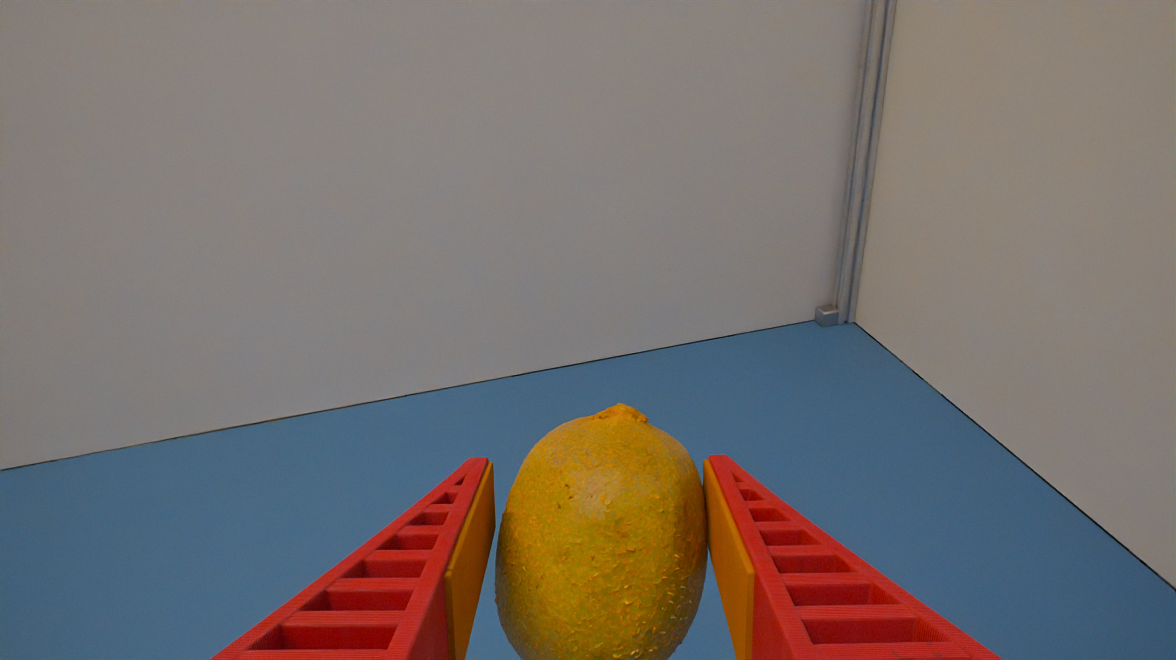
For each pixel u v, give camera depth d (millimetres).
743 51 777
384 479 726
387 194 740
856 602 121
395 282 780
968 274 749
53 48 614
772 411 798
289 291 754
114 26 620
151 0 619
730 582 143
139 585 625
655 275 860
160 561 646
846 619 111
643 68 756
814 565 130
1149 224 566
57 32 610
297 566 638
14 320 694
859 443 752
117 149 659
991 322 731
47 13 603
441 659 123
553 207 792
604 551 152
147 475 738
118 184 670
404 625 109
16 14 598
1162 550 599
